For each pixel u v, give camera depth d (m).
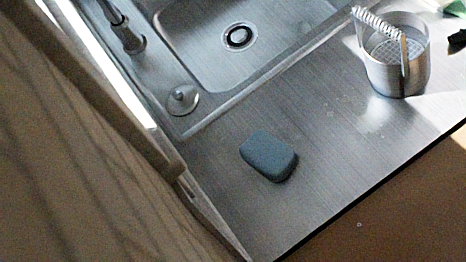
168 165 0.693
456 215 0.916
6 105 0.267
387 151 0.986
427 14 1.086
